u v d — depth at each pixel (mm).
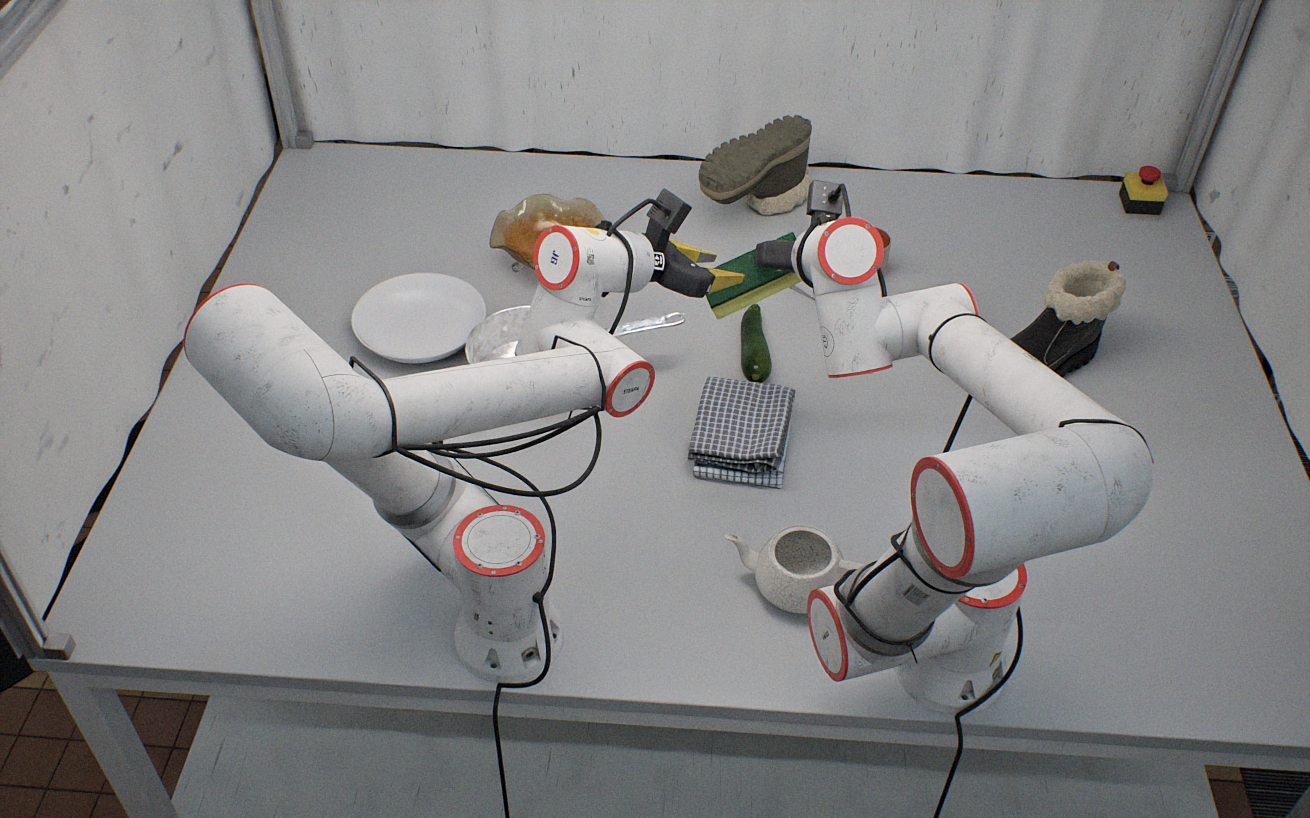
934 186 2531
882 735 1698
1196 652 1729
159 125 2059
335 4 2413
